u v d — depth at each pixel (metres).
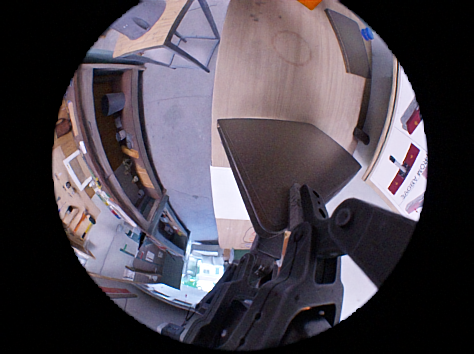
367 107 0.175
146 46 0.138
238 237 0.654
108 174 0.463
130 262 0.589
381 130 0.135
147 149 1.209
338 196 0.365
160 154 1.261
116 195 0.544
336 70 0.144
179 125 1.067
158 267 1.254
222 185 0.361
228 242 0.734
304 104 0.219
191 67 0.644
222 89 0.208
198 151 1.252
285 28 0.103
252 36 0.129
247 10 0.074
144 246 1.105
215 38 0.493
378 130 0.150
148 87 0.760
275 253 0.053
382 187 0.097
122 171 0.973
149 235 0.928
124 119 0.705
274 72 0.183
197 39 0.541
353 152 0.289
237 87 0.206
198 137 1.156
